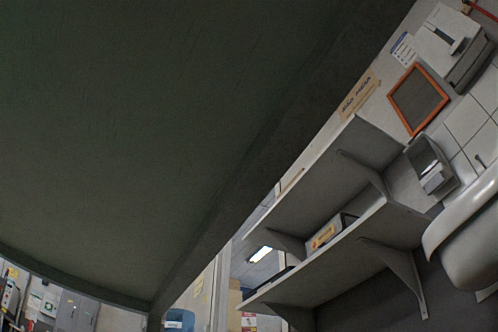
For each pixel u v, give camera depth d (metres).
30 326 2.550
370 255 0.806
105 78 0.310
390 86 1.173
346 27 0.228
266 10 0.259
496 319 0.406
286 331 1.219
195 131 0.366
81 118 0.349
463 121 0.743
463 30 0.673
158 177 0.426
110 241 0.570
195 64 0.302
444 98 0.837
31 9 0.231
